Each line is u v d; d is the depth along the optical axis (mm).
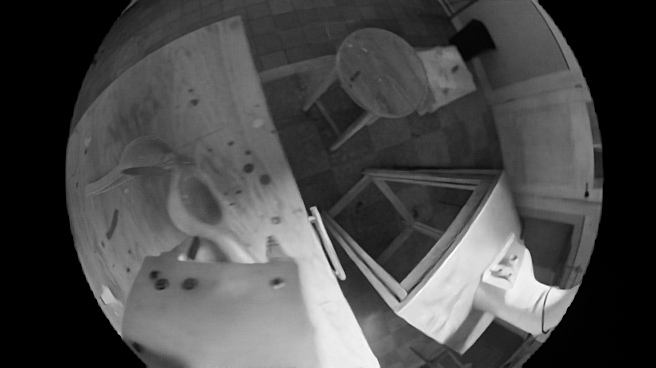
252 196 220
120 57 658
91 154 142
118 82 153
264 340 63
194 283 79
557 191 984
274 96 1009
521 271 275
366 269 440
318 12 1046
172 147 191
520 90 1085
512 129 1331
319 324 247
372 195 1178
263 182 223
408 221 1096
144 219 181
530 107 1066
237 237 137
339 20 1084
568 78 550
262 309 78
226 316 68
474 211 339
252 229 221
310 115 1065
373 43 510
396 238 1114
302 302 86
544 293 187
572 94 582
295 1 1000
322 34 1060
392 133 1200
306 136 1064
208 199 157
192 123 197
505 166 1535
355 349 266
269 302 82
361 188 1008
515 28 818
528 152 1233
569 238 728
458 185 473
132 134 171
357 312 1191
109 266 151
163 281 71
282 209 230
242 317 70
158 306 56
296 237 235
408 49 543
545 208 1129
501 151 1533
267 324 71
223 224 141
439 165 1311
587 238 556
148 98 176
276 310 79
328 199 1109
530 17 591
